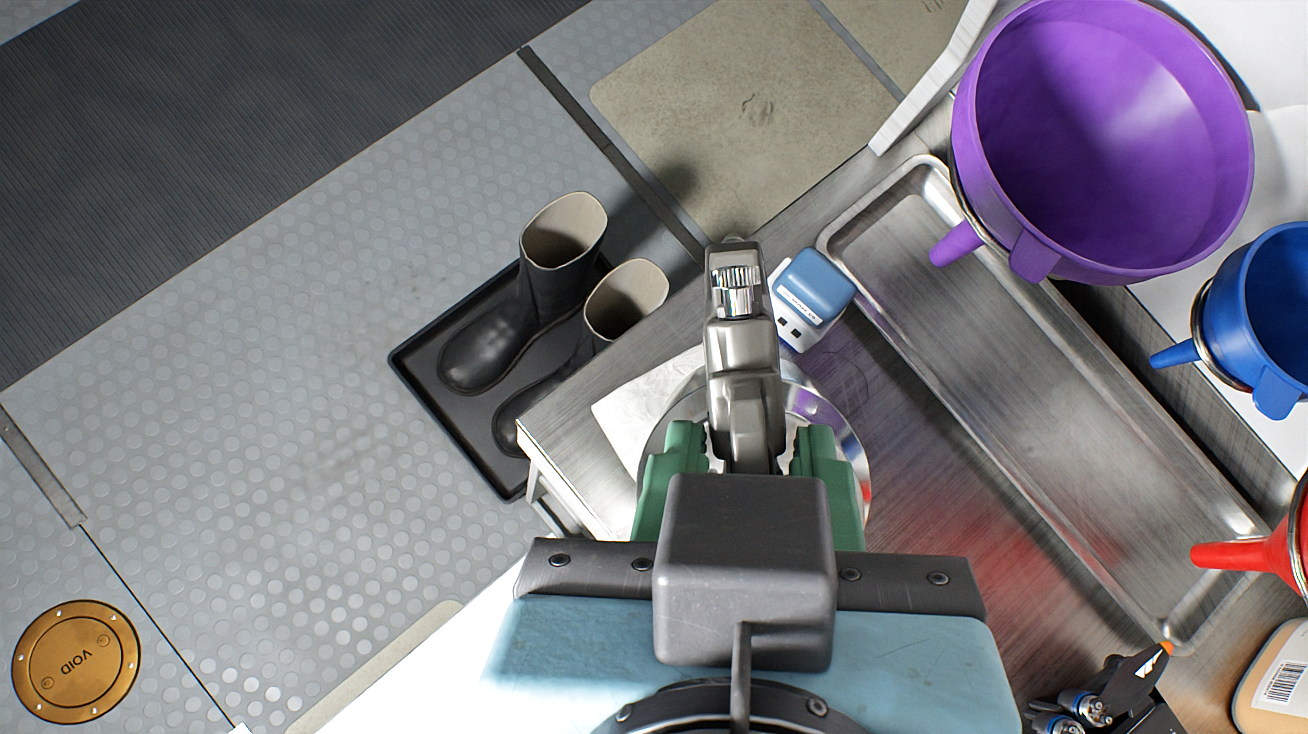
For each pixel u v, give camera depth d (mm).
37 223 1503
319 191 1586
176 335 1499
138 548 1422
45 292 1481
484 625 653
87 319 1481
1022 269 412
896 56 1810
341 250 1569
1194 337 475
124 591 1406
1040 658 617
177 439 1465
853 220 648
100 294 1493
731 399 259
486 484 1481
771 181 1711
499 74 1681
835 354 642
